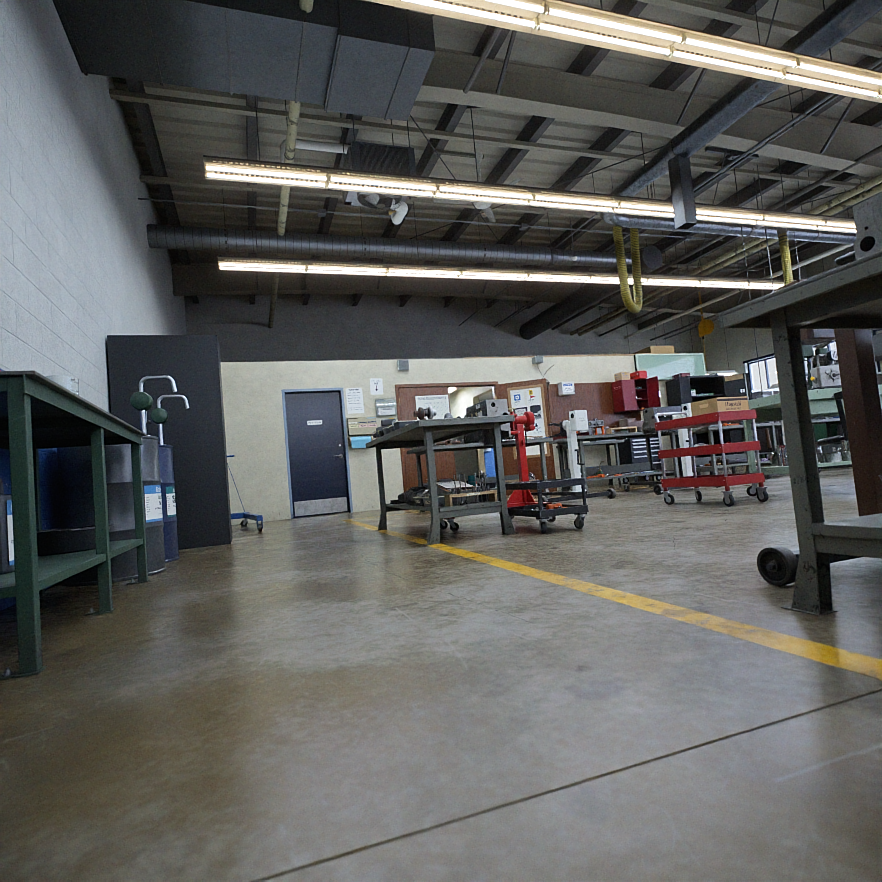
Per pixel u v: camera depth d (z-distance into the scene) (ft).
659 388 37.383
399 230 34.869
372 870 2.114
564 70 22.042
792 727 2.905
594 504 19.925
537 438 24.259
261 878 2.126
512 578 7.599
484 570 8.420
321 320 44.830
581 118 21.462
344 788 2.705
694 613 5.140
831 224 27.132
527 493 15.848
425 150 26.285
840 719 2.943
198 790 2.807
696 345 57.057
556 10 13.010
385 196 21.584
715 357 56.127
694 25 20.354
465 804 2.484
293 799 2.648
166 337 17.017
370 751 3.055
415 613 6.107
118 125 20.860
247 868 2.189
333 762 2.969
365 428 30.213
